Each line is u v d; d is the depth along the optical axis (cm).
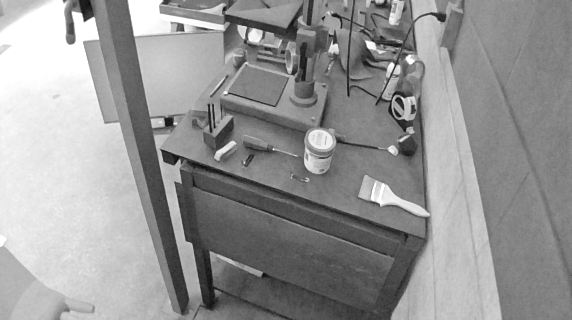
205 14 295.2
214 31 210.3
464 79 85.9
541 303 37.2
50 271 155.5
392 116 123.6
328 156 96.4
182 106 235.2
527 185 46.6
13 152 208.4
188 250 173.0
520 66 55.1
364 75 143.4
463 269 63.7
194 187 107.4
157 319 146.9
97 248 168.0
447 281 70.7
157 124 238.7
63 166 204.6
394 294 104.1
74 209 183.0
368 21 187.3
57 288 150.1
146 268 163.6
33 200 183.7
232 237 115.4
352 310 144.5
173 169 211.7
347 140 112.3
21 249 161.1
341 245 99.1
